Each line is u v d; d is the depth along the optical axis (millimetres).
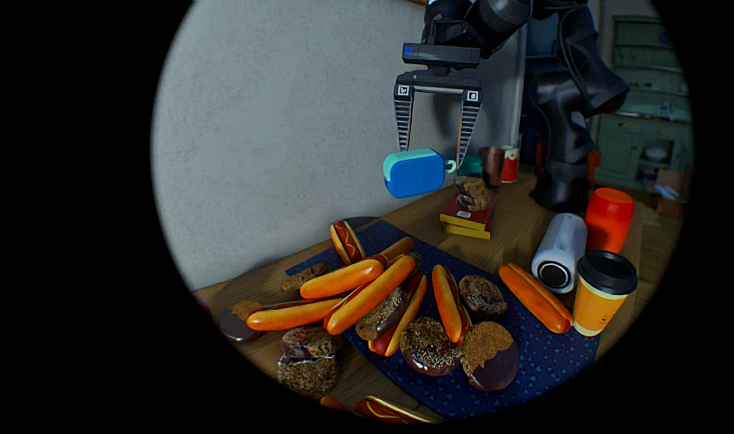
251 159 401
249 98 382
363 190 594
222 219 378
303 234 497
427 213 646
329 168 517
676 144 2235
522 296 347
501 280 408
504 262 459
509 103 1107
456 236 546
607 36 2913
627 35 2712
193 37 301
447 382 244
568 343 280
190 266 340
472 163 731
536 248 499
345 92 512
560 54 652
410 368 261
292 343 240
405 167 365
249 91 380
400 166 362
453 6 439
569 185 633
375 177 614
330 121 499
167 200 308
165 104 289
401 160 362
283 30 399
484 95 931
